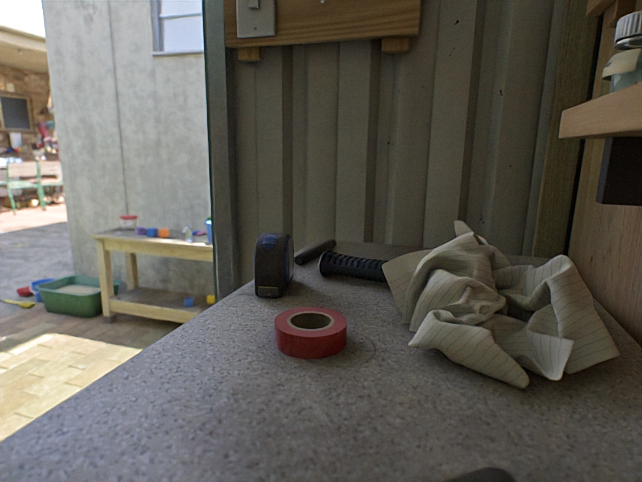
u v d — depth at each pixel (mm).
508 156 704
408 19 666
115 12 2479
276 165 840
